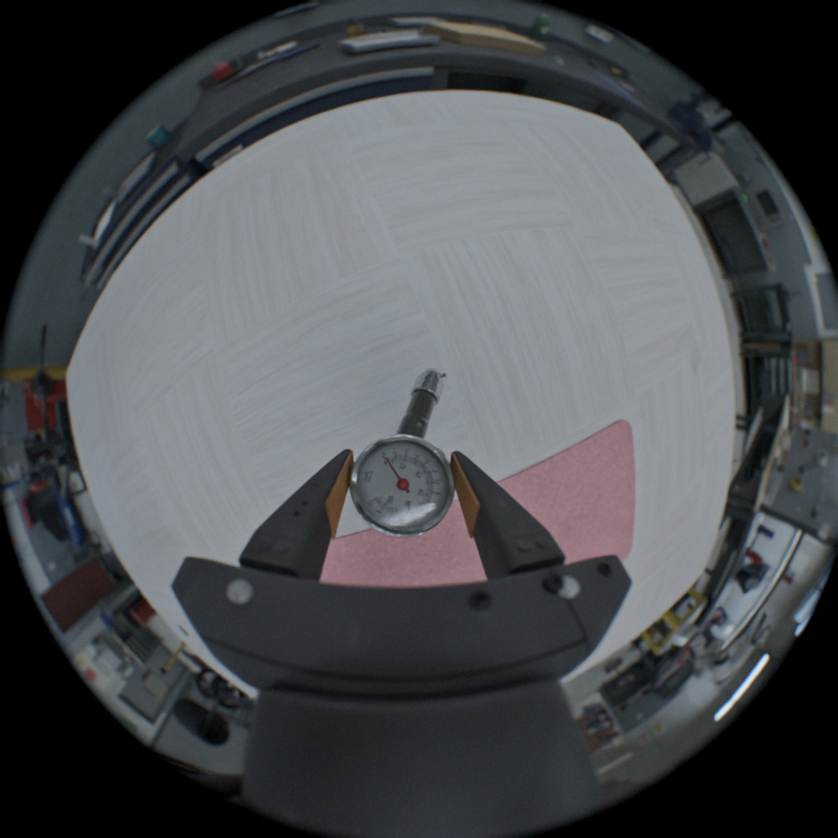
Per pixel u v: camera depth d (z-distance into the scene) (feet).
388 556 0.732
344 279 0.619
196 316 0.588
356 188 0.570
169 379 0.607
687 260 0.657
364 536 0.717
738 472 2.237
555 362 0.689
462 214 0.608
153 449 0.634
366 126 0.510
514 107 0.500
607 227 0.627
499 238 0.625
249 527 0.703
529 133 0.540
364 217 0.592
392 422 0.684
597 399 0.715
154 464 0.642
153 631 4.507
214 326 0.602
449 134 0.540
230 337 0.614
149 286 0.528
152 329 0.566
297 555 0.177
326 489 0.286
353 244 0.604
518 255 0.636
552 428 0.716
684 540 0.906
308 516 0.228
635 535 0.827
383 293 0.633
